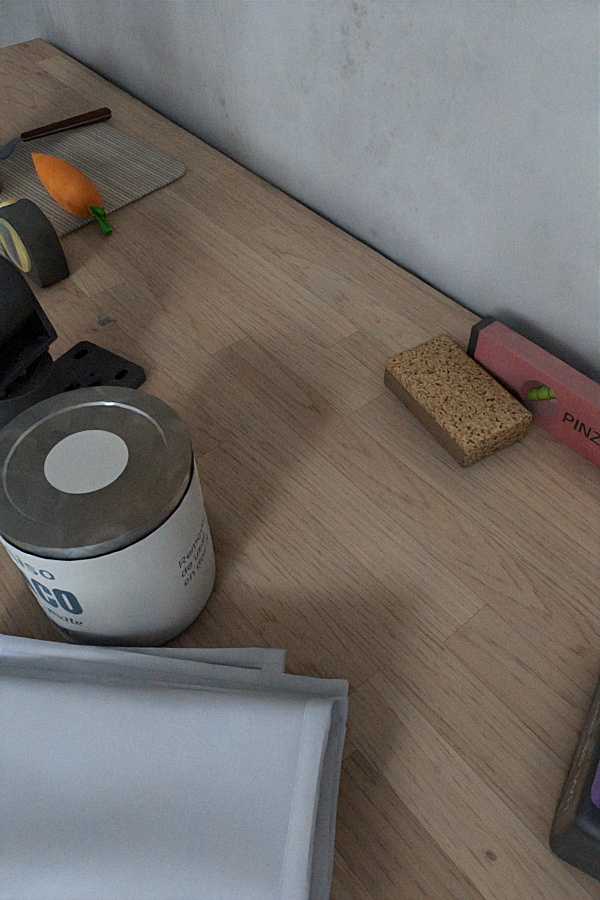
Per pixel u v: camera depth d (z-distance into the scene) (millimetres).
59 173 740
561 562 481
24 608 460
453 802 383
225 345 630
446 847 368
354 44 625
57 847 315
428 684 426
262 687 379
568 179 526
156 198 796
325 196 766
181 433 389
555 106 505
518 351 546
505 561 482
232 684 381
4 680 373
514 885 357
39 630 450
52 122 921
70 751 346
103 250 728
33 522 350
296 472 534
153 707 350
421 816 378
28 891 307
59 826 322
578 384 522
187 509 382
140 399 406
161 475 369
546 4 474
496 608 459
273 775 325
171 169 830
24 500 361
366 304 668
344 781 390
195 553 411
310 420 569
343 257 719
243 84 782
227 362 615
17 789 339
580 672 430
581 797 331
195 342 633
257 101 777
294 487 525
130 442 387
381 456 544
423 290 682
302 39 673
